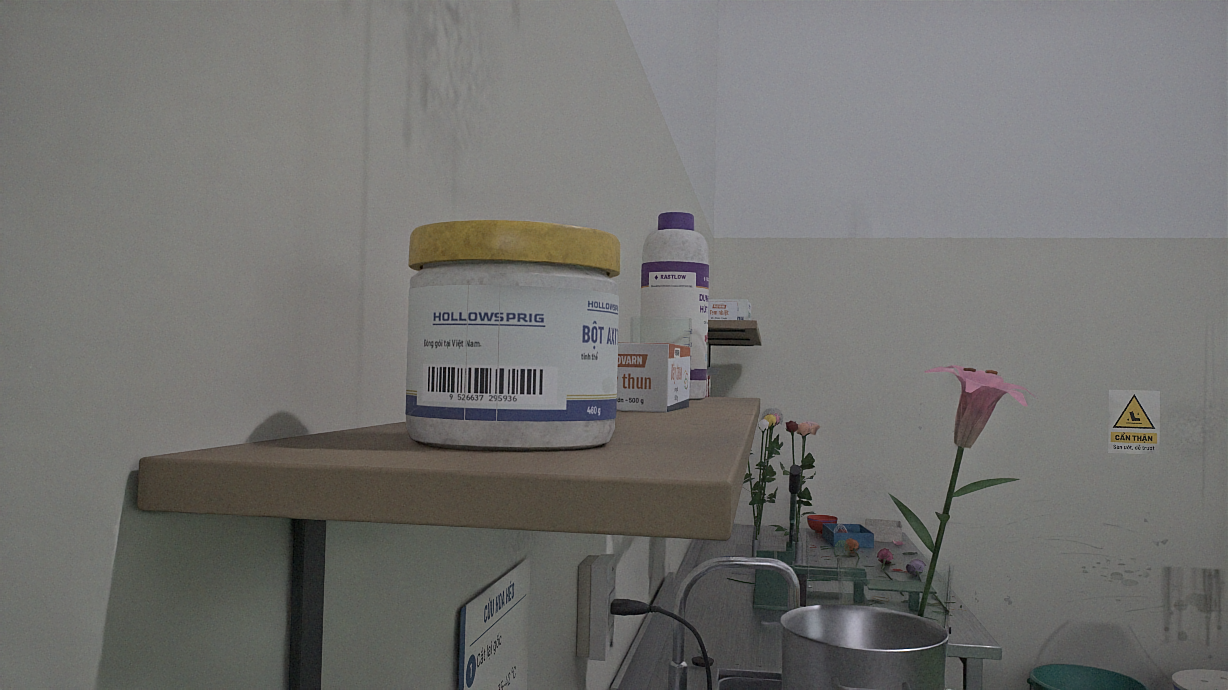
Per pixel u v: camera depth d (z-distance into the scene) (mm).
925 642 1072
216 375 400
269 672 448
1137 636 3498
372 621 564
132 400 348
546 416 402
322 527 479
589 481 319
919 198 3673
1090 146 3578
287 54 454
